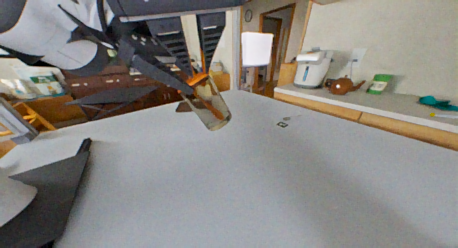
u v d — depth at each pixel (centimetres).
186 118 67.9
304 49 110.7
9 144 96.7
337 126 56.6
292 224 25.1
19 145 50.7
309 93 83.0
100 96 149.7
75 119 217.9
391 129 57.6
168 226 25.3
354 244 22.3
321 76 88.2
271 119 64.2
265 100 89.5
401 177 33.5
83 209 28.6
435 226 24.2
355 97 73.6
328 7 90.2
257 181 33.6
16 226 23.9
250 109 76.2
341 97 74.3
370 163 37.8
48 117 199.7
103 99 138.8
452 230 23.6
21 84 168.8
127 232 24.7
